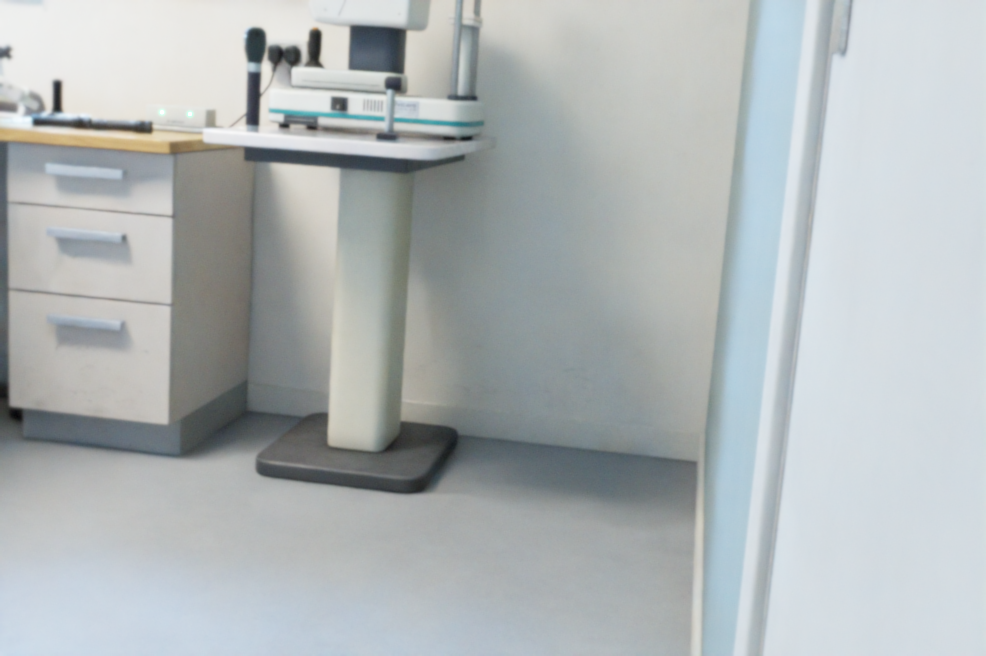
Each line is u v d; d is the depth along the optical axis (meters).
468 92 2.792
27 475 2.701
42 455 2.844
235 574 2.245
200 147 2.827
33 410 2.955
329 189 3.199
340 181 2.809
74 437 2.949
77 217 2.780
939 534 0.341
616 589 2.296
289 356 3.298
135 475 2.749
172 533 2.422
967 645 0.299
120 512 2.516
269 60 3.101
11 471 2.720
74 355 2.841
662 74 3.004
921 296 0.403
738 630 0.901
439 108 2.680
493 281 3.166
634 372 3.143
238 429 3.156
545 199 3.106
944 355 0.358
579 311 3.141
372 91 2.757
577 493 2.833
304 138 2.394
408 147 2.361
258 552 2.356
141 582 2.183
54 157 2.765
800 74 0.829
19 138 2.722
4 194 3.306
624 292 3.112
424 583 2.263
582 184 3.084
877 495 0.450
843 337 0.593
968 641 0.298
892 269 0.467
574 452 3.156
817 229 0.774
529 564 2.388
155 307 2.785
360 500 2.686
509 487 2.843
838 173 0.686
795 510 0.738
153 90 3.235
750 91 2.208
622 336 3.133
